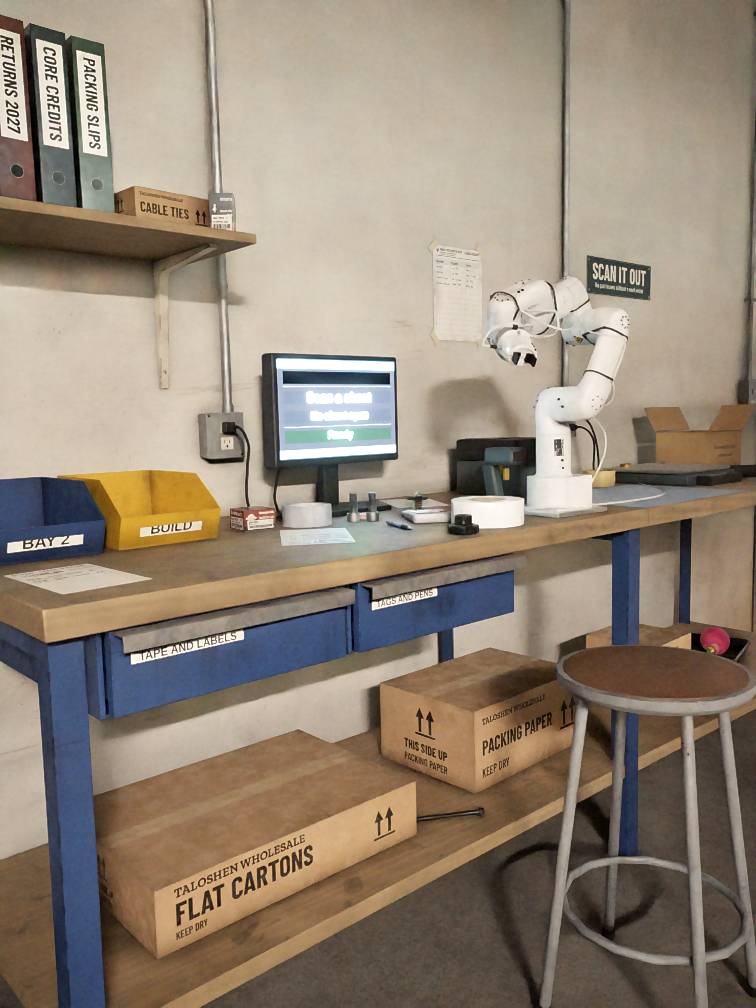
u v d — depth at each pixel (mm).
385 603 1509
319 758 1919
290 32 2140
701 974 1427
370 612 1487
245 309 2107
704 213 3535
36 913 1557
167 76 1931
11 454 1760
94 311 1855
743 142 3707
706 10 3428
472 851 1765
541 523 1815
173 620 1232
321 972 1755
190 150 1980
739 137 3680
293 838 1584
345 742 2322
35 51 1463
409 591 1500
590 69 2959
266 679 2226
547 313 1896
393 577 1515
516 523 1776
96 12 1817
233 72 2041
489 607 1699
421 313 2506
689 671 1550
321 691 2352
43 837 1862
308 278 2227
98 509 1553
